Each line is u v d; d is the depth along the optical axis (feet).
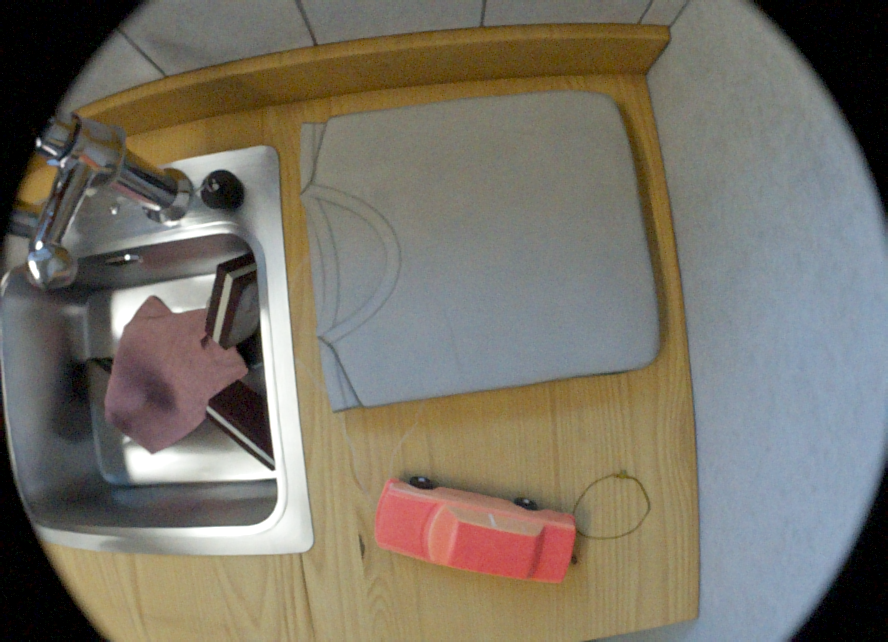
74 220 1.280
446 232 1.179
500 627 1.260
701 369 1.231
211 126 1.292
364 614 1.261
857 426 0.670
